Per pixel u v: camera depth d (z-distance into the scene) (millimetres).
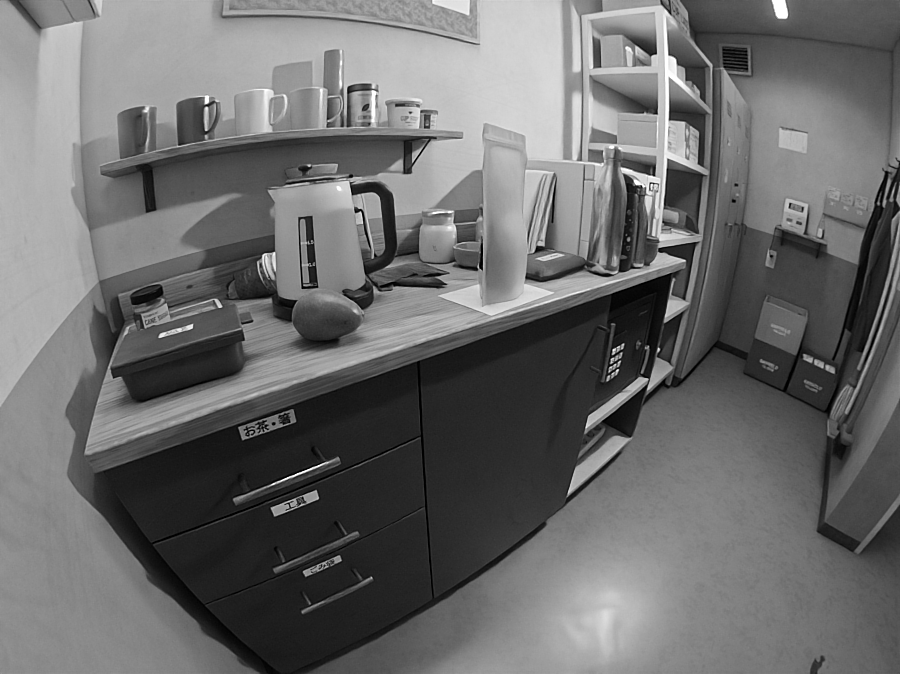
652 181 1005
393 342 505
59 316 324
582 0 1019
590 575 994
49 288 298
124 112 389
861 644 450
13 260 204
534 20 945
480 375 645
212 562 424
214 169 630
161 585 380
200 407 355
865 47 794
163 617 323
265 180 714
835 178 1348
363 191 579
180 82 496
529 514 1011
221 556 432
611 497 1288
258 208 730
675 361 1886
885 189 974
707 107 1244
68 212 373
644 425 1673
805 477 1189
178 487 365
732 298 2248
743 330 2232
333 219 537
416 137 807
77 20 195
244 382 406
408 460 609
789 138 1510
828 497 974
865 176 1165
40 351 254
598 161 1415
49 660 93
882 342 919
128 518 382
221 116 589
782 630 632
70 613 147
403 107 744
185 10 417
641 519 1174
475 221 1132
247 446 417
